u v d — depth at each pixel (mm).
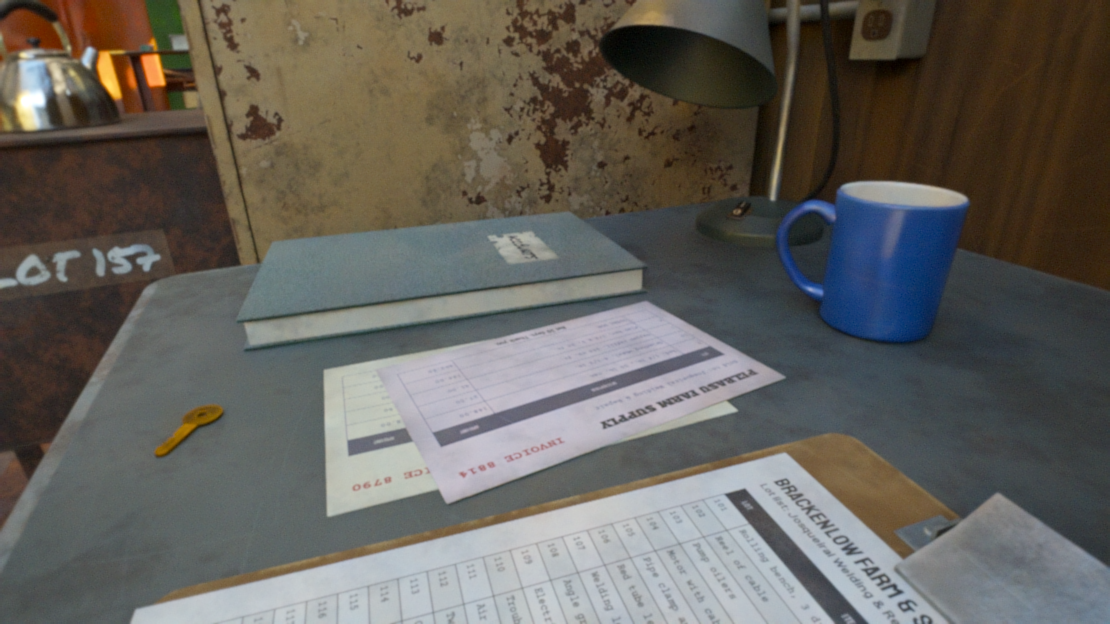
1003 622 183
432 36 576
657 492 255
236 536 239
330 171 584
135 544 235
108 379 363
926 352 375
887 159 645
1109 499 246
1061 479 259
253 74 525
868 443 288
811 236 592
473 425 308
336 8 533
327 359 383
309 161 572
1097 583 179
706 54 527
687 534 232
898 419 307
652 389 337
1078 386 332
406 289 432
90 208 969
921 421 304
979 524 210
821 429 300
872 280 373
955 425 300
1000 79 524
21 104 954
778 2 743
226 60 513
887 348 381
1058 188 498
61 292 996
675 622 195
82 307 1018
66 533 241
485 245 530
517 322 431
